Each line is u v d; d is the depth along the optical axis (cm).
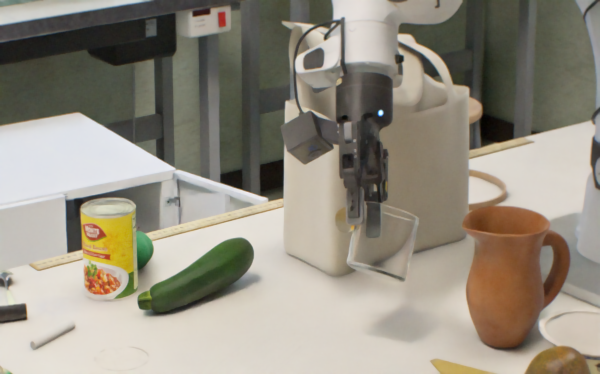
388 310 198.6
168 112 448.6
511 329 184.4
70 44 395.5
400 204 211.9
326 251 209.1
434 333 191.6
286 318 196.6
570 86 523.4
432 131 210.5
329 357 185.4
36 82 449.8
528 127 507.4
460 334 191.2
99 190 319.3
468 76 524.6
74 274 211.7
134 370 182.7
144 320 196.5
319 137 190.2
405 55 213.0
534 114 540.7
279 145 510.4
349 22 188.5
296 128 190.7
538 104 538.1
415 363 183.5
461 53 517.3
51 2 384.5
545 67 531.9
